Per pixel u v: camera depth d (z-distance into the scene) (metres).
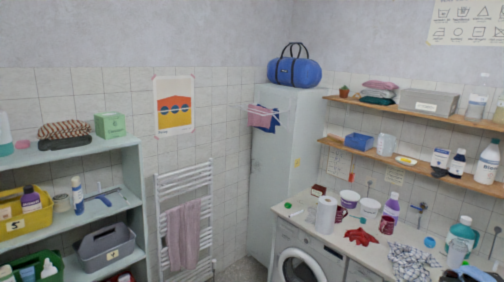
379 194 2.208
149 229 2.006
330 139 2.298
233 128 2.356
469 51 1.669
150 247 2.048
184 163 2.086
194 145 2.112
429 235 1.932
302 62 2.145
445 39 1.743
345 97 2.145
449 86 1.767
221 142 2.298
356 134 2.220
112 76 1.594
